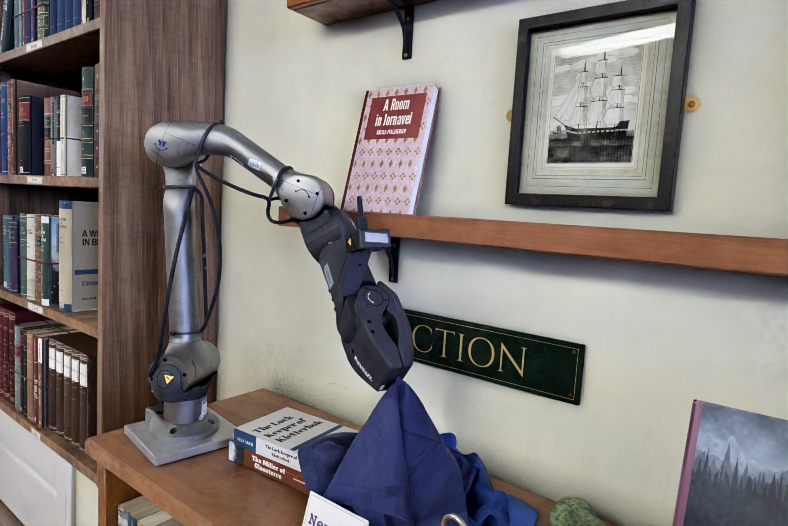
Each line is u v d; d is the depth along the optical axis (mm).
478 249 824
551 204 729
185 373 796
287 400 1055
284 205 774
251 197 1155
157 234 1104
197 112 1146
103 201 1013
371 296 693
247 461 776
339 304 711
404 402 656
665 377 670
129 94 1029
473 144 822
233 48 1173
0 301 1466
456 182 843
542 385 760
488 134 806
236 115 1176
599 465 725
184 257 818
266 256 1133
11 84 1297
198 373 826
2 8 1400
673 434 667
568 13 705
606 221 706
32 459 2026
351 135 973
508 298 797
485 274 818
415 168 825
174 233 811
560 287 748
